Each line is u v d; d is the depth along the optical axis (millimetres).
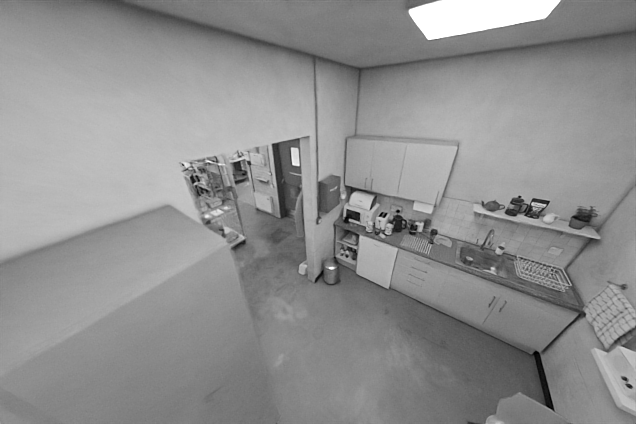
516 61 1762
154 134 1020
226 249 817
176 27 982
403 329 2467
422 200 2421
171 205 1142
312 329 2498
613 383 1178
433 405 1842
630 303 1398
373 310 2705
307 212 2571
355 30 1224
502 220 2270
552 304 1842
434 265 2394
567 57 1599
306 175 2320
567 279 2004
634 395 1102
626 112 1538
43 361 470
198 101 1145
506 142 2004
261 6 896
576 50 1562
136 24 870
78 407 548
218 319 880
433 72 2128
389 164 2489
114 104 879
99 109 847
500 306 2125
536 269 2106
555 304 1801
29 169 745
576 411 1533
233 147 1398
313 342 2361
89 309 554
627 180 1659
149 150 1021
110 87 856
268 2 864
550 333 1945
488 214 2149
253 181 5064
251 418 1353
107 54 826
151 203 1087
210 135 1249
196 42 1064
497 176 2151
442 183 2217
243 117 1401
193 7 886
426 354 2216
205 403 951
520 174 2036
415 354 2219
